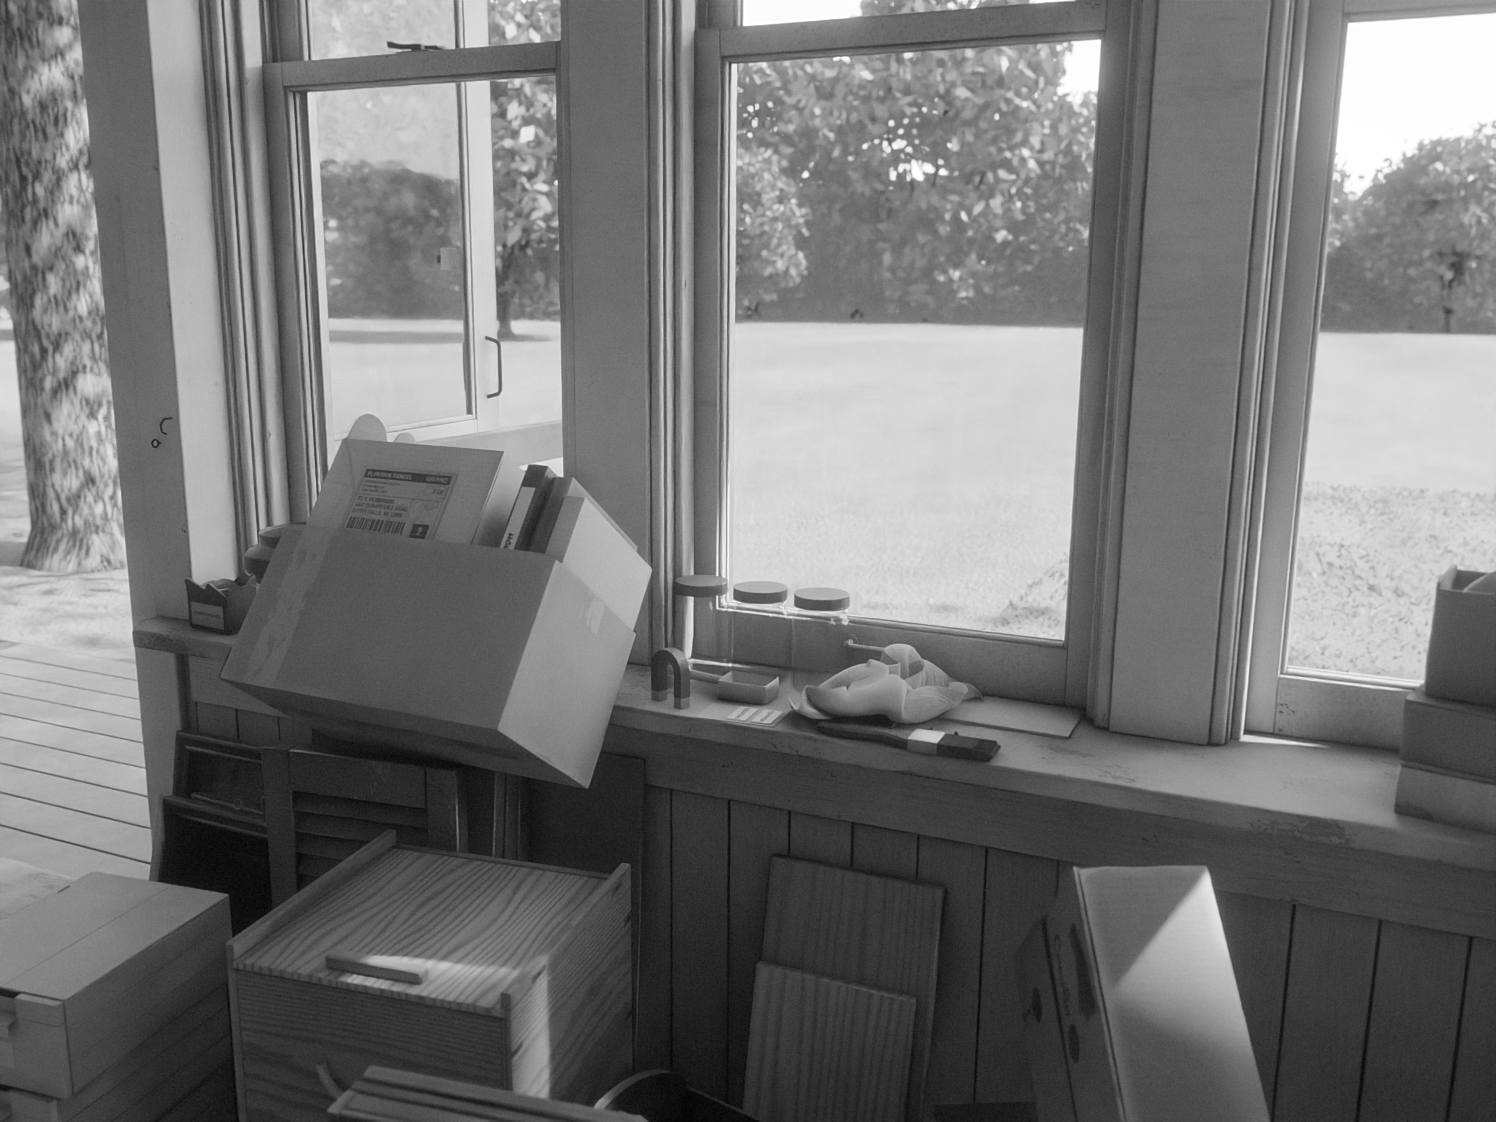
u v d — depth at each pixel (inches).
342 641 62.46
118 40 76.43
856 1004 66.88
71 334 312.51
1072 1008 50.25
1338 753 60.94
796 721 64.69
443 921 60.99
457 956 57.82
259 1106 58.44
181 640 79.07
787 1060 68.32
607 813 72.93
